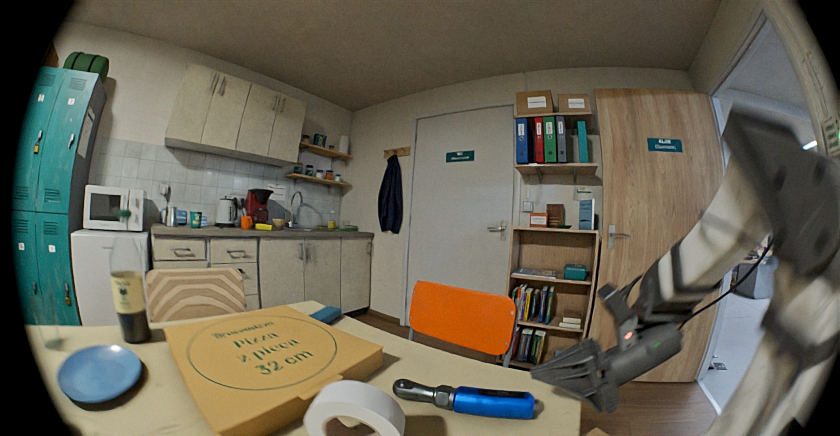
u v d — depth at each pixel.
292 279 1.769
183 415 0.147
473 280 2.013
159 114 1.032
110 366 0.115
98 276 0.468
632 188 1.277
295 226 2.326
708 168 0.960
